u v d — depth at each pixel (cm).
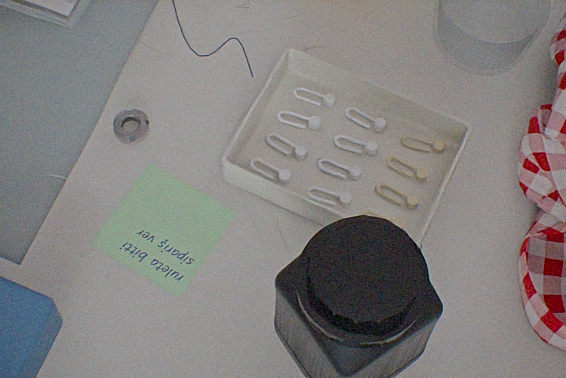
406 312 57.3
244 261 72.5
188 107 77.8
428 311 59.5
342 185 75.0
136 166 75.4
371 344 57.1
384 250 57.1
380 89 75.8
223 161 72.5
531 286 68.4
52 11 79.3
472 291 72.0
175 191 74.6
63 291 71.0
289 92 78.3
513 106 78.8
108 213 73.7
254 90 78.6
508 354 70.1
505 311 71.5
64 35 80.3
